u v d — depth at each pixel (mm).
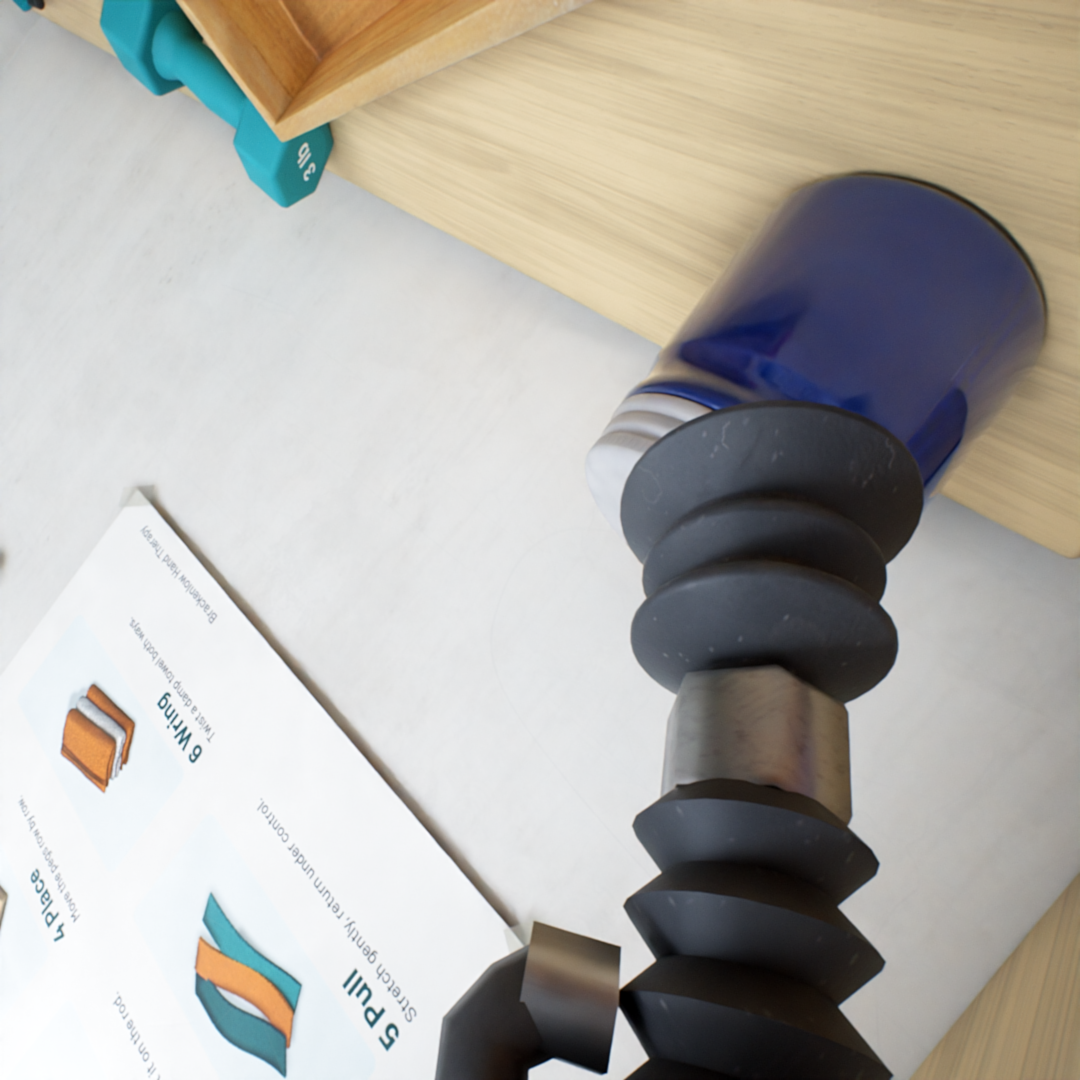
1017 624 301
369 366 488
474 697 390
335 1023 368
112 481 565
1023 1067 212
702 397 216
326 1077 362
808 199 227
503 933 346
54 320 663
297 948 387
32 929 465
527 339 441
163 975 416
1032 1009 230
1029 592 302
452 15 226
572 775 358
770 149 237
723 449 56
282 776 421
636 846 337
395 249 509
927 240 202
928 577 318
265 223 576
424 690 404
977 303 201
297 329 527
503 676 387
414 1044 349
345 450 476
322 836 400
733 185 260
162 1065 400
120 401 589
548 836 354
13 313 696
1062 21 160
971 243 201
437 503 435
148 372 585
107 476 569
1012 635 300
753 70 220
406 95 374
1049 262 201
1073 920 247
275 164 450
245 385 533
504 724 379
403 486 448
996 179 194
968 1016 265
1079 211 186
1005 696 296
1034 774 285
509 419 430
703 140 254
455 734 389
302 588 458
